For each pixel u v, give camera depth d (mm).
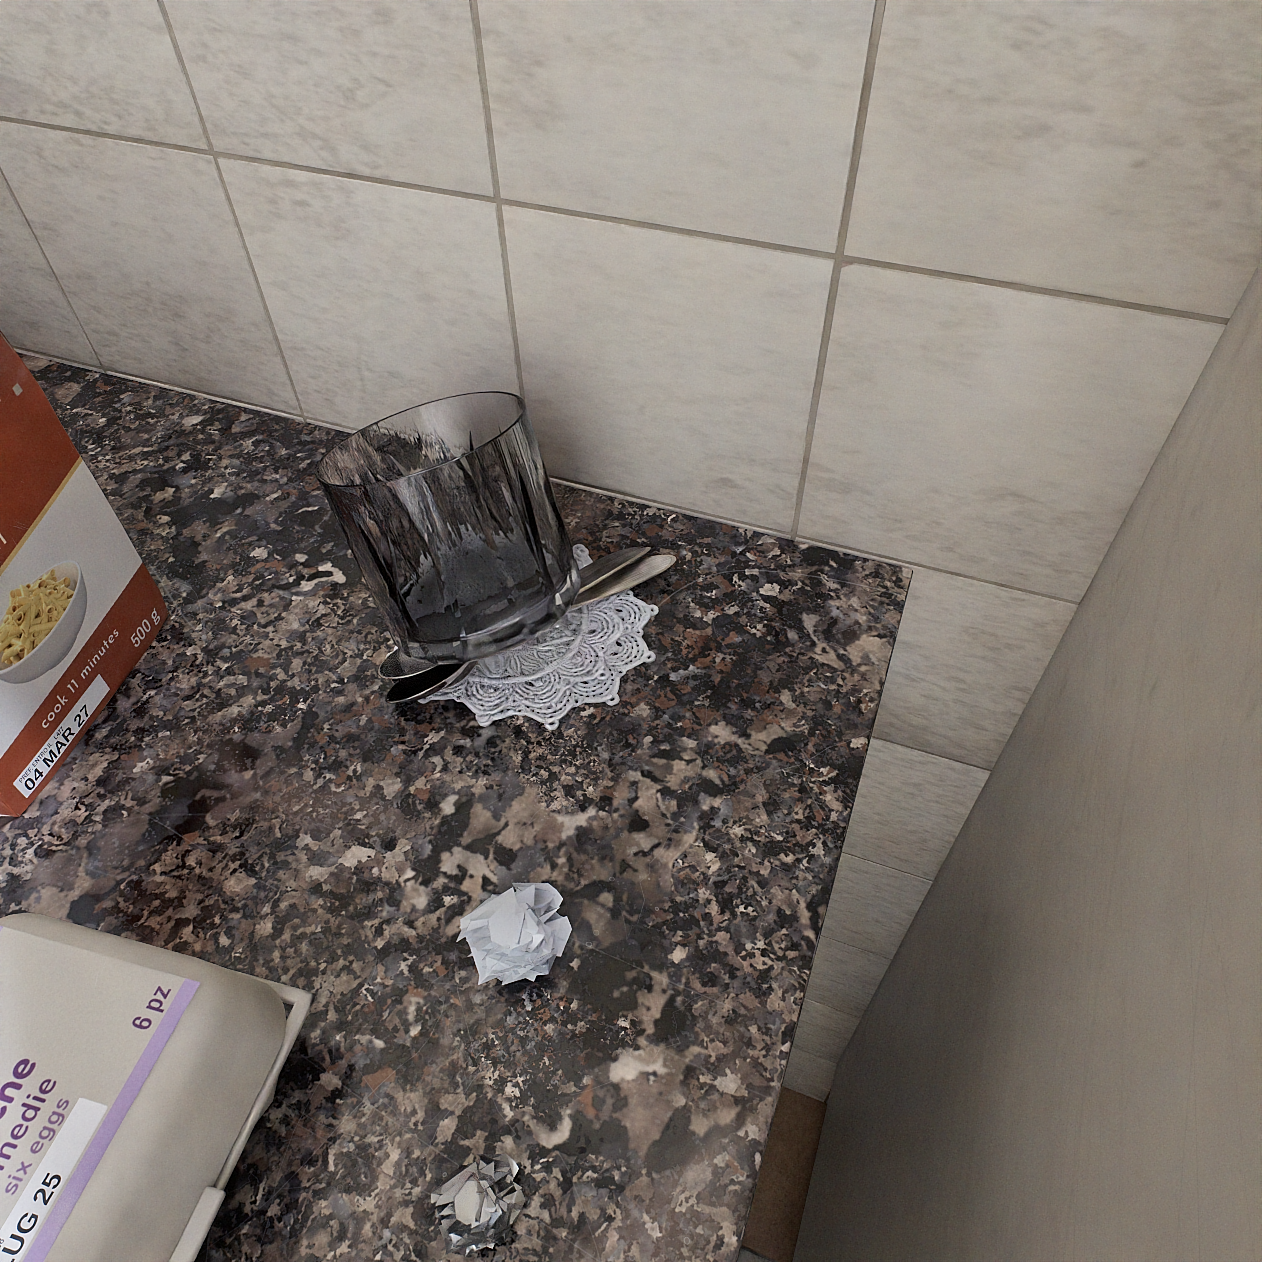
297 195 436
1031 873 389
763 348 406
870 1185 573
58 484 366
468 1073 312
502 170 389
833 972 847
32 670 368
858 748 394
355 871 360
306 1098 307
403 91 380
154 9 393
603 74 346
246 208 452
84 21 409
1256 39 273
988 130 314
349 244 446
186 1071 250
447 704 412
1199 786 239
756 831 369
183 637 440
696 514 494
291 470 519
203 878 359
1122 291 336
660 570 452
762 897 351
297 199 438
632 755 393
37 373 585
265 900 353
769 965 334
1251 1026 181
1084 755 358
